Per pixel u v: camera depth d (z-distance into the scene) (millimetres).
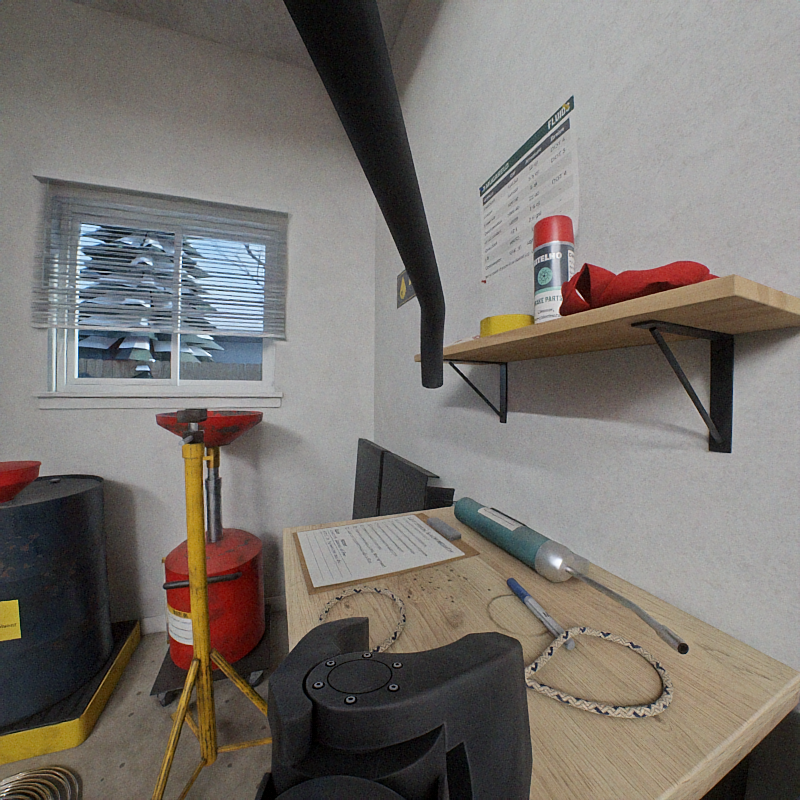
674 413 436
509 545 562
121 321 1376
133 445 1432
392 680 115
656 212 452
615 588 466
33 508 947
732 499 371
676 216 427
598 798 209
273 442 1661
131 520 1430
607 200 525
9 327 1254
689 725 257
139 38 1389
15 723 900
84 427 1360
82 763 888
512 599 449
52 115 1282
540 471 680
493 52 800
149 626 1447
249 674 1190
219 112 1528
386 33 1489
